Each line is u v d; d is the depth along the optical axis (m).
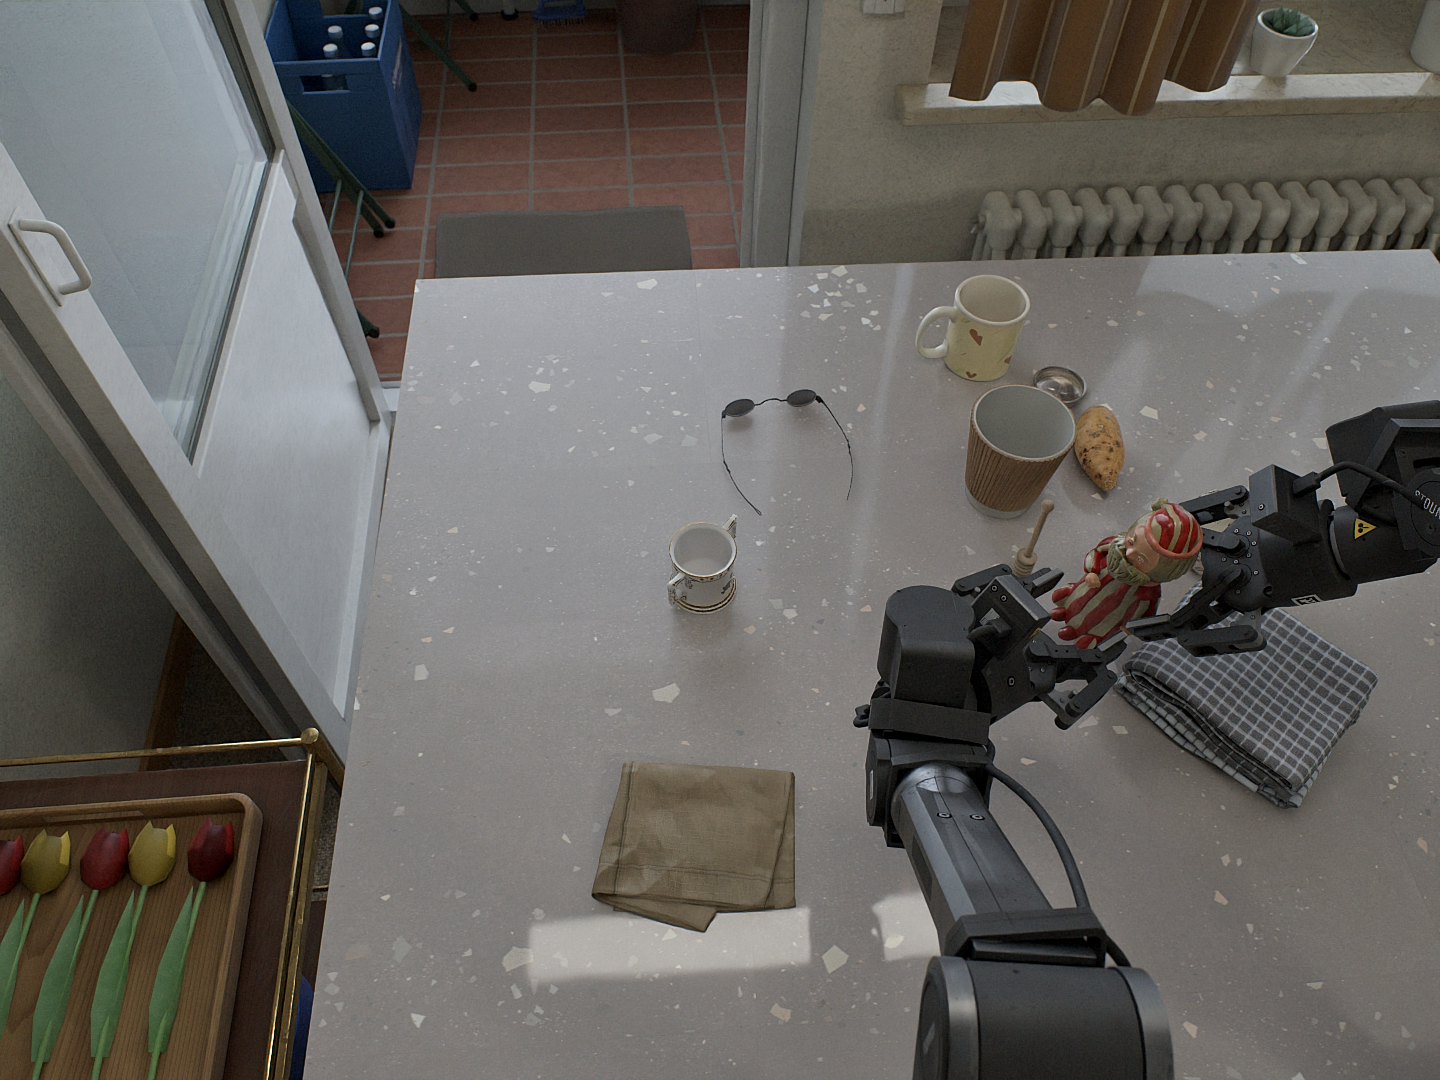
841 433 1.166
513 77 2.961
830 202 1.744
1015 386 1.060
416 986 0.820
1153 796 0.924
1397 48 1.680
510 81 2.949
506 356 1.226
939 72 1.601
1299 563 0.773
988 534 1.089
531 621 1.017
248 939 0.945
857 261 1.850
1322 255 1.366
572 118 2.847
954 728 0.677
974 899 0.467
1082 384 1.201
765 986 0.825
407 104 2.651
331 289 1.803
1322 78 1.619
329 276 1.781
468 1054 0.792
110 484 1.100
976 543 1.082
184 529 1.170
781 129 1.749
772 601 1.036
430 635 1.005
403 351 2.314
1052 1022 0.385
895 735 0.697
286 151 1.587
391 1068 0.785
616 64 3.010
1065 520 1.101
